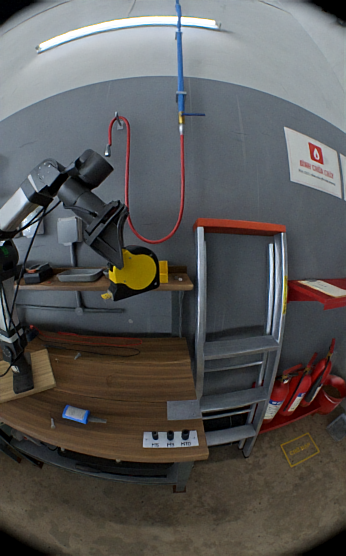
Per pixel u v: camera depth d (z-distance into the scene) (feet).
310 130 1.731
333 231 2.205
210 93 1.610
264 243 2.217
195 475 1.794
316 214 2.126
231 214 2.103
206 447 0.824
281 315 1.892
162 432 0.953
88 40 0.980
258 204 2.078
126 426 0.992
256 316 2.500
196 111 1.705
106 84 1.473
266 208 2.094
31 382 1.135
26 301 2.266
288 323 2.586
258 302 2.440
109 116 1.663
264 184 2.006
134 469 1.411
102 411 1.100
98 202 0.966
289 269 2.334
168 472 1.398
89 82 1.421
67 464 1.239
